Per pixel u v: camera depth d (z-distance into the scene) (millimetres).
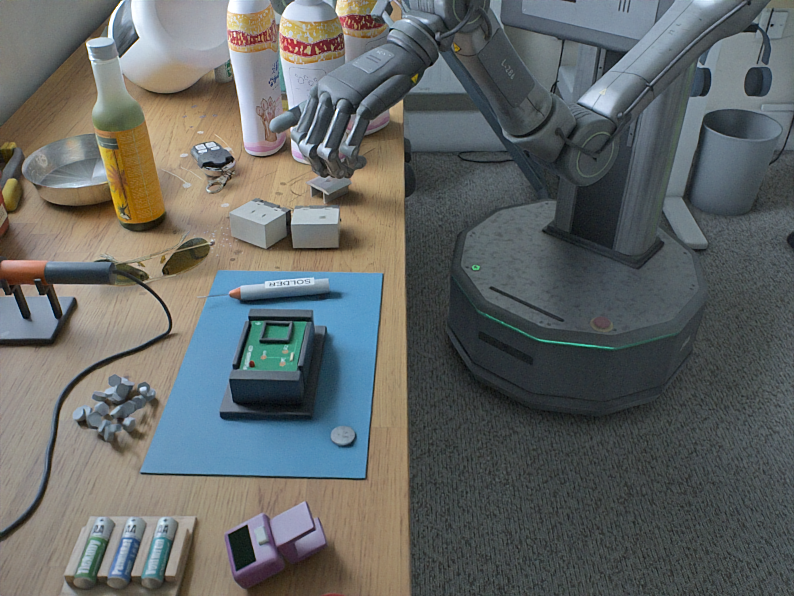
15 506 579
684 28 1092
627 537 1464
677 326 1573
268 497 584
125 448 624
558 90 2652
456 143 2758
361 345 723
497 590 1376
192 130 1111
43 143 1079
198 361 706
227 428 639
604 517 1501
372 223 902
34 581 528
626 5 1265
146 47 1045
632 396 1650
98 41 781
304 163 1026
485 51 931
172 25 1026
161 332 743
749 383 1801
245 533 531
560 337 1549
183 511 574
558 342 1563
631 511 1512
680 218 2334
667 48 1092
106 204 941
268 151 1035
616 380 1602
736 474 1585
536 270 1728
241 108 1007
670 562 1420
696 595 1366
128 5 1048
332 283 803
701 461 1613
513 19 1418
